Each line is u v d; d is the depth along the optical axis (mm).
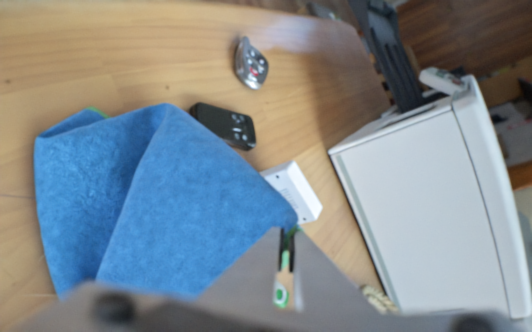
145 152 207
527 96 2412
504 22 3164
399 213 395
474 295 366
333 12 1946
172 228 173
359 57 668
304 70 455
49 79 189
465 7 3362
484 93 2922
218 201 173
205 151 193
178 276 162
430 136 344
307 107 429
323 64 512
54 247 158
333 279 88
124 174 205
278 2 2144
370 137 385
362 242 438
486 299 358
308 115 424
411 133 356
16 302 142
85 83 209
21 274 148
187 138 201
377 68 1878
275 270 94
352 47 654
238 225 164
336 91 516
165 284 161
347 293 79
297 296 89
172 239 170
